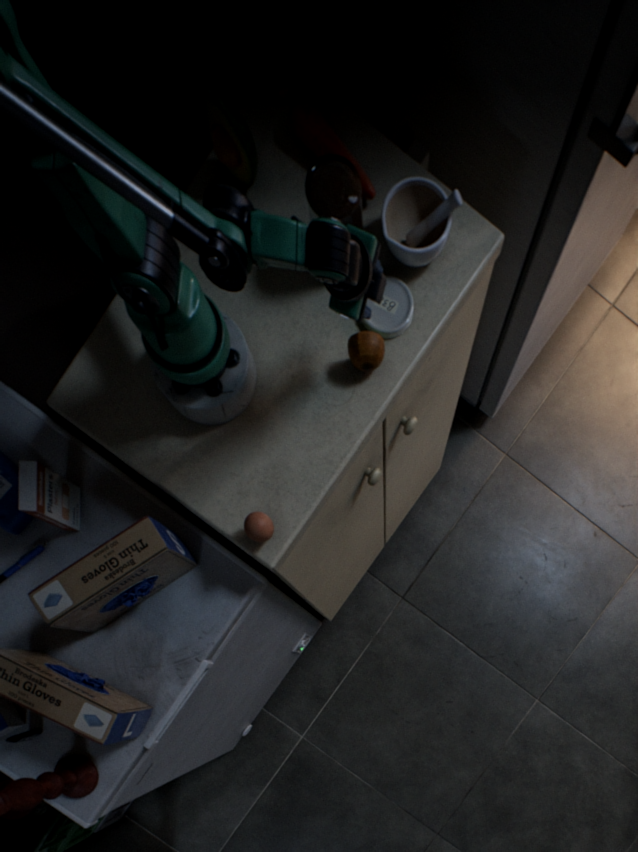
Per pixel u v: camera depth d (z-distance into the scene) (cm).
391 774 175.1
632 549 170.6
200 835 175.5
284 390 75.2
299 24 91.5
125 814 174.5
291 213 73.3
